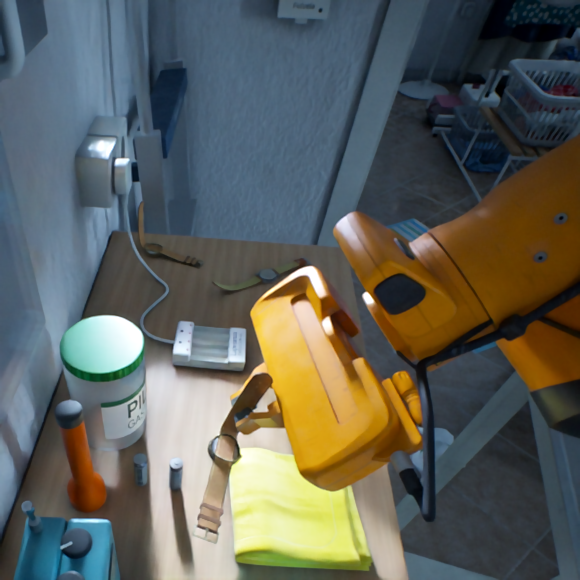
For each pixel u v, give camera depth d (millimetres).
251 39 1037
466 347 304
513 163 2897
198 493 542
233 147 1215
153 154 820
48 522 380
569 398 323
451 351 308
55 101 529
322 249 843
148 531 514
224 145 1215
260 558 483
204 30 1037
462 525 1431
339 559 480
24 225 482
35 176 496
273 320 421
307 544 491
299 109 1129
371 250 284
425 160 2928
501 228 283
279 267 800
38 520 368
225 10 1005
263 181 1272
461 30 3518
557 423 338
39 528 371
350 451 315
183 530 514
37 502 536
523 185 280
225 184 1292
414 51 3651
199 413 614
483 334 307
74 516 525
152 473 559
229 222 1376
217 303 752
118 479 554
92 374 471
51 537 372
